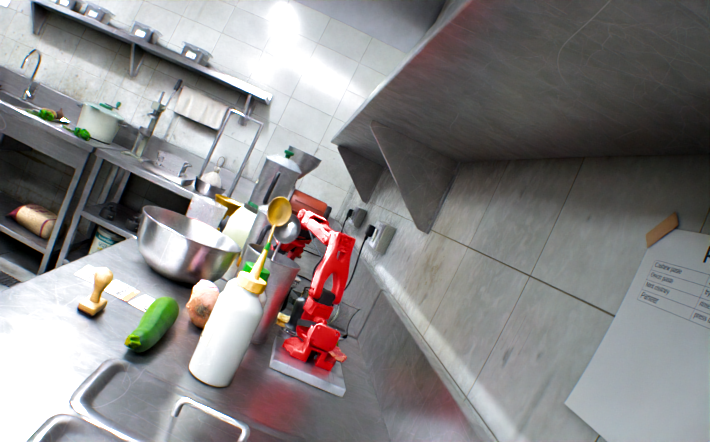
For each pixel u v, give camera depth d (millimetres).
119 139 3333
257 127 3422
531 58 483
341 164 3489
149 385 678
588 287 588
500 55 516
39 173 3341
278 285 1024
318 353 1033
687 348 393
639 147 557
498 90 632
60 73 3274
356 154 2633
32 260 3018
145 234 1123
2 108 2632
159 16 3285
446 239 1195
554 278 673
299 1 3344
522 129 751
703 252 421
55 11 3091
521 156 929
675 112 417
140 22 3280
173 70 3337
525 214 848
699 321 393
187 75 3348
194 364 774
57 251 2863
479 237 1004
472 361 795
